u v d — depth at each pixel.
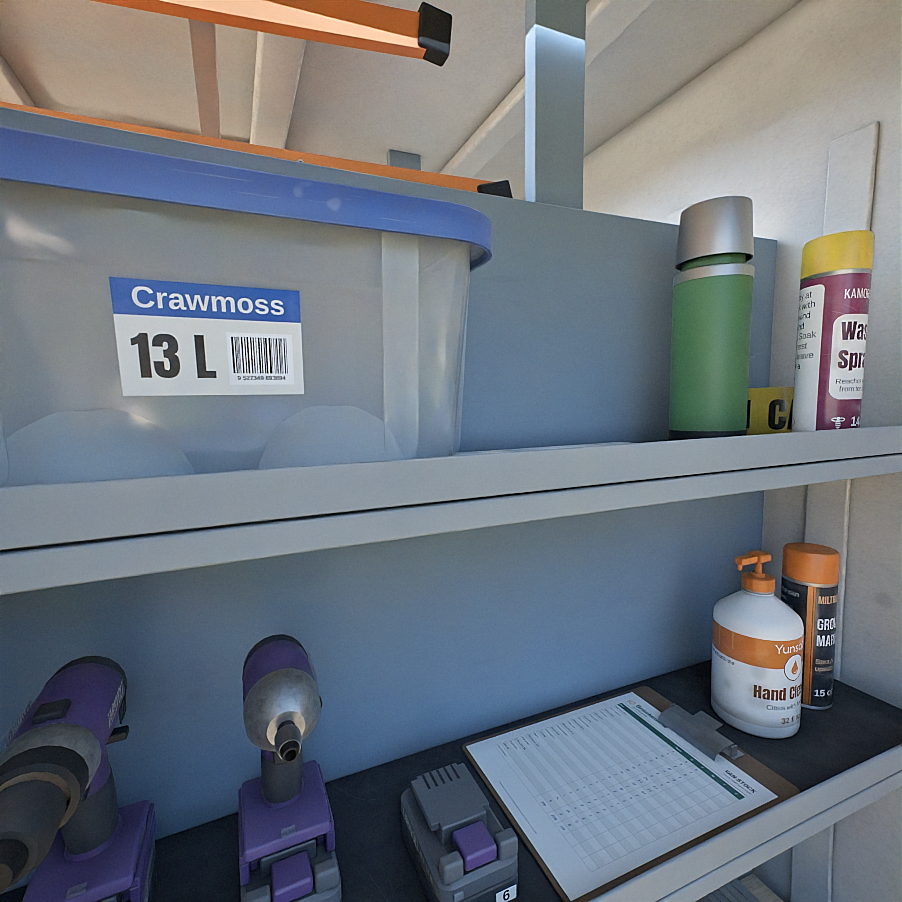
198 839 0.525
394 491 0.317
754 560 0.668
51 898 0.386
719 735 0.639
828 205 0.765
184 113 1.047
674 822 0.528
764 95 0.851
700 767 0.604
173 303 0.290
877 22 0.710
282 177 0.290
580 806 0.549
